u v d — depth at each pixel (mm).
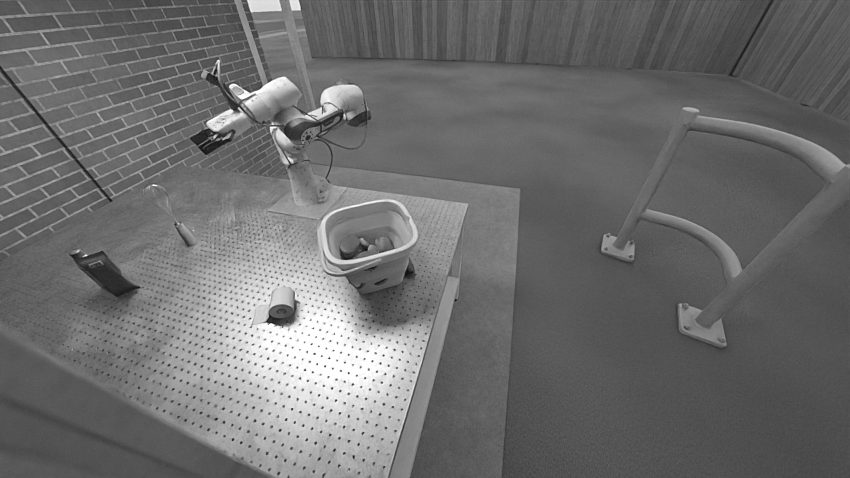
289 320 935
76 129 1571
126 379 785
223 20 2283
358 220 1069
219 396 753
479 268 2098
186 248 1210
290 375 797
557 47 7633
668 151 1661
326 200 1462
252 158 2803
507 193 2865
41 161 1484
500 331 1705
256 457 650
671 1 6471
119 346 863
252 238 1255
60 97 1489
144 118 1882
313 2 8449
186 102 2124
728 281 1496
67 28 1468
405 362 825
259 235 1271
